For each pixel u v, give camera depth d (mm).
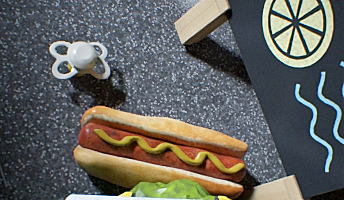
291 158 353
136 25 407
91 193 347
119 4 405
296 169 351
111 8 401
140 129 335
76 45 340
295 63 337
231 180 362
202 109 412
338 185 327
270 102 359
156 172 332
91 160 315
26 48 357
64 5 382
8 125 335
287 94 347
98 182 352
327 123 326
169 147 337
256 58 363
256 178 417
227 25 453
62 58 343
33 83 352
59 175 341
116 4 404
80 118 360
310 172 343
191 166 345
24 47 357
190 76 417
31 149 337
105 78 357
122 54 393
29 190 329
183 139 348
